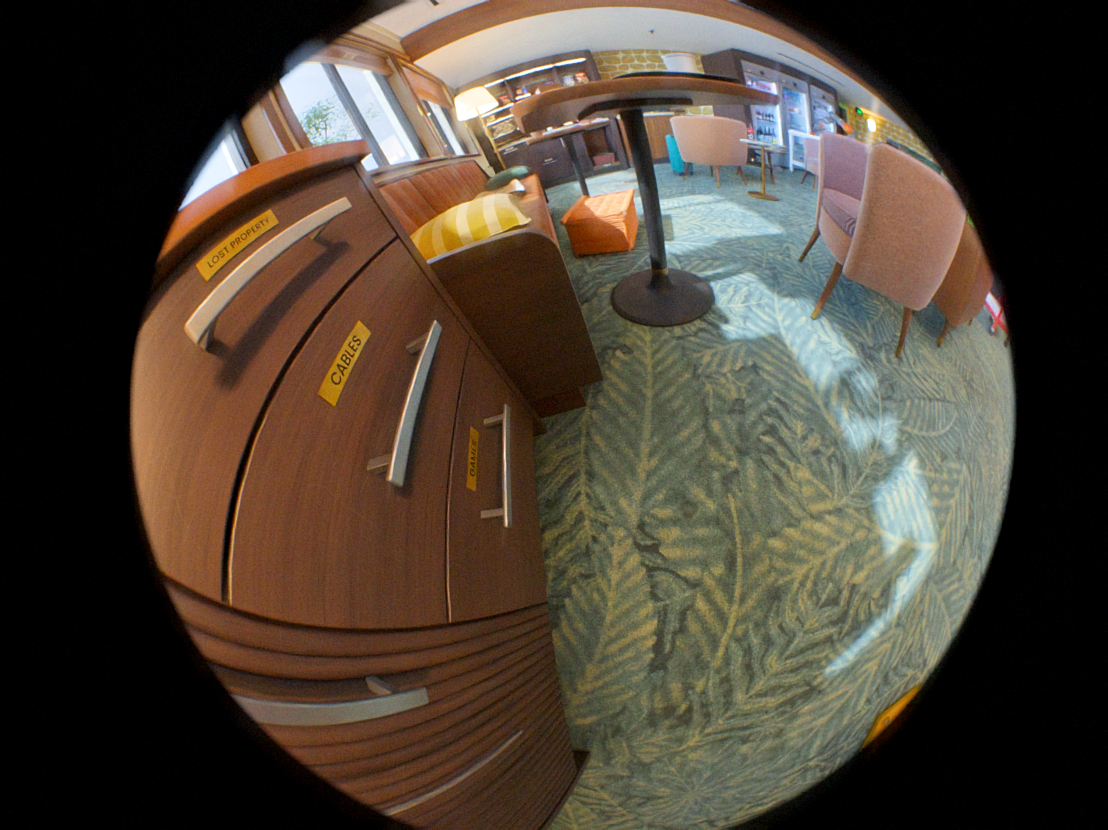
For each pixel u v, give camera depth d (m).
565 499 0.636
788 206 1.218
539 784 0.104
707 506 0.525
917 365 0.396
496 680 0.206
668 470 0.598
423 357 0.238
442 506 0.264
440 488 0.271
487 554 0.313
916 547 0.199
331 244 0.153
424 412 0.280
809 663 0.228
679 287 0.893
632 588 0.481
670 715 0.282
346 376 0.175
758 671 0.278
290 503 0.100
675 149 1.780
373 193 0.201
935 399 0.307
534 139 1.098
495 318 0.481
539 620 0.369
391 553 0.174
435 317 0.340
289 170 0.059
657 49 1.041
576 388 0.693
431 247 0.418
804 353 0.624
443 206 0.867
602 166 2.781
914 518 0.242
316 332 0.145
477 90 0.982
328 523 0.126
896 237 0.195
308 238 0.122
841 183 0.385
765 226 1.081
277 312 0.104
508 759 0.120
